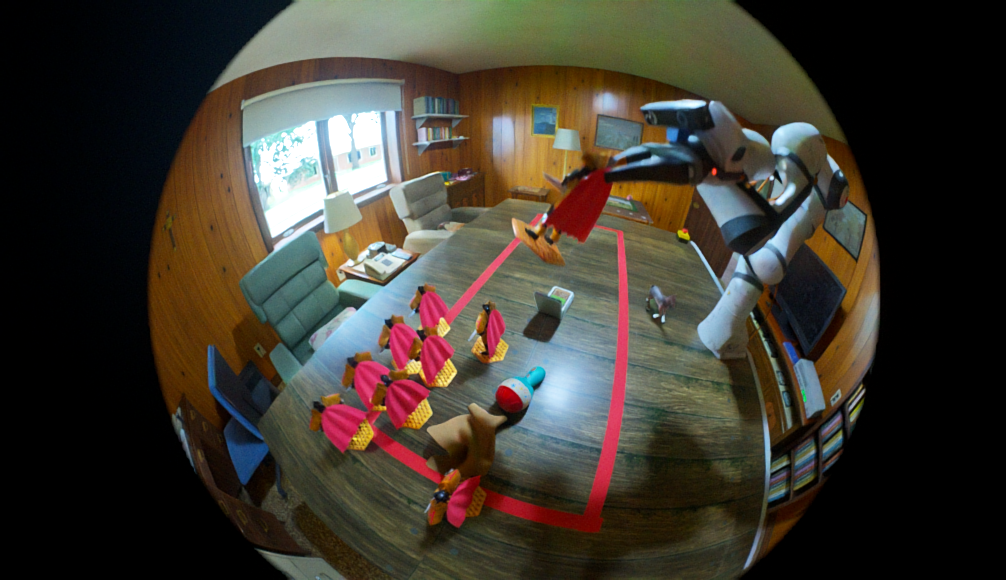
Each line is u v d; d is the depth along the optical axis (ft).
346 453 0.982
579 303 2.259
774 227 0.583
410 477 0.966
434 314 1.794
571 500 0.900
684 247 3.559
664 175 0.609
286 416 1.022
